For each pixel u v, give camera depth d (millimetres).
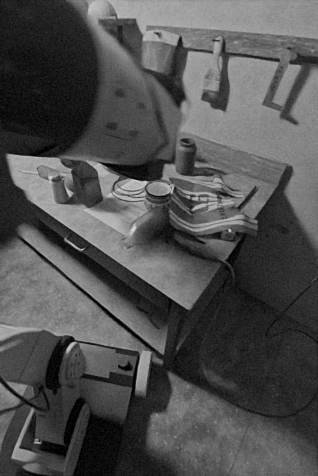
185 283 602
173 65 932
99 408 901
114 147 168
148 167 249
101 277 1316
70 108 111
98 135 142
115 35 154
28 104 93
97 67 115
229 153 994
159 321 1127
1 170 70
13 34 76
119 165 261
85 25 108
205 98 911
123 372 960
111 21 835
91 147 149
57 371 572
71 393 741
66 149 136
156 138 207
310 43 648
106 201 845
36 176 962
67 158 157
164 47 872
